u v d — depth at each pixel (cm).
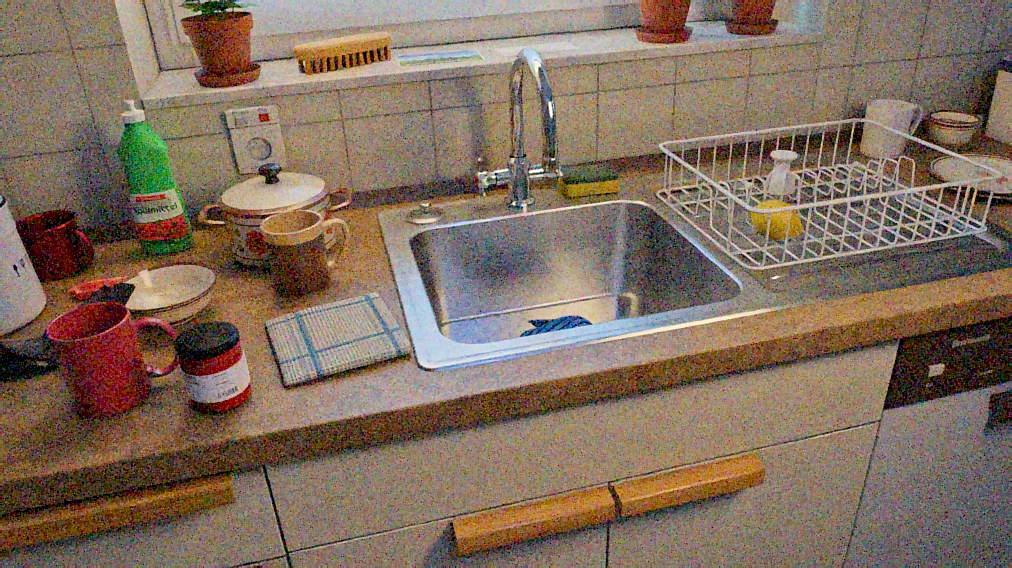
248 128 119.0
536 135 133.1
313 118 122.0
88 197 118.6
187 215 115.6
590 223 126.2
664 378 85.7
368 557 89.5
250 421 77.4
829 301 94.0
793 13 146.1
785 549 109.9
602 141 136.9
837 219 116.3
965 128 138.1
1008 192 116.0
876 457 106.1
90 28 108.0
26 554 77.2
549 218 123.9
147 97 113.7
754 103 141.2
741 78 138.2
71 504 74.1
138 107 114.5
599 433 89.8
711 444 95.6
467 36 141.9
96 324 82.0
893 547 117.7
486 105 128.3
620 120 135.9
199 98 115.4
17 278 94.7
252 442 75.6
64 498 73.1
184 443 74.7
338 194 128.9
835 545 112.7
